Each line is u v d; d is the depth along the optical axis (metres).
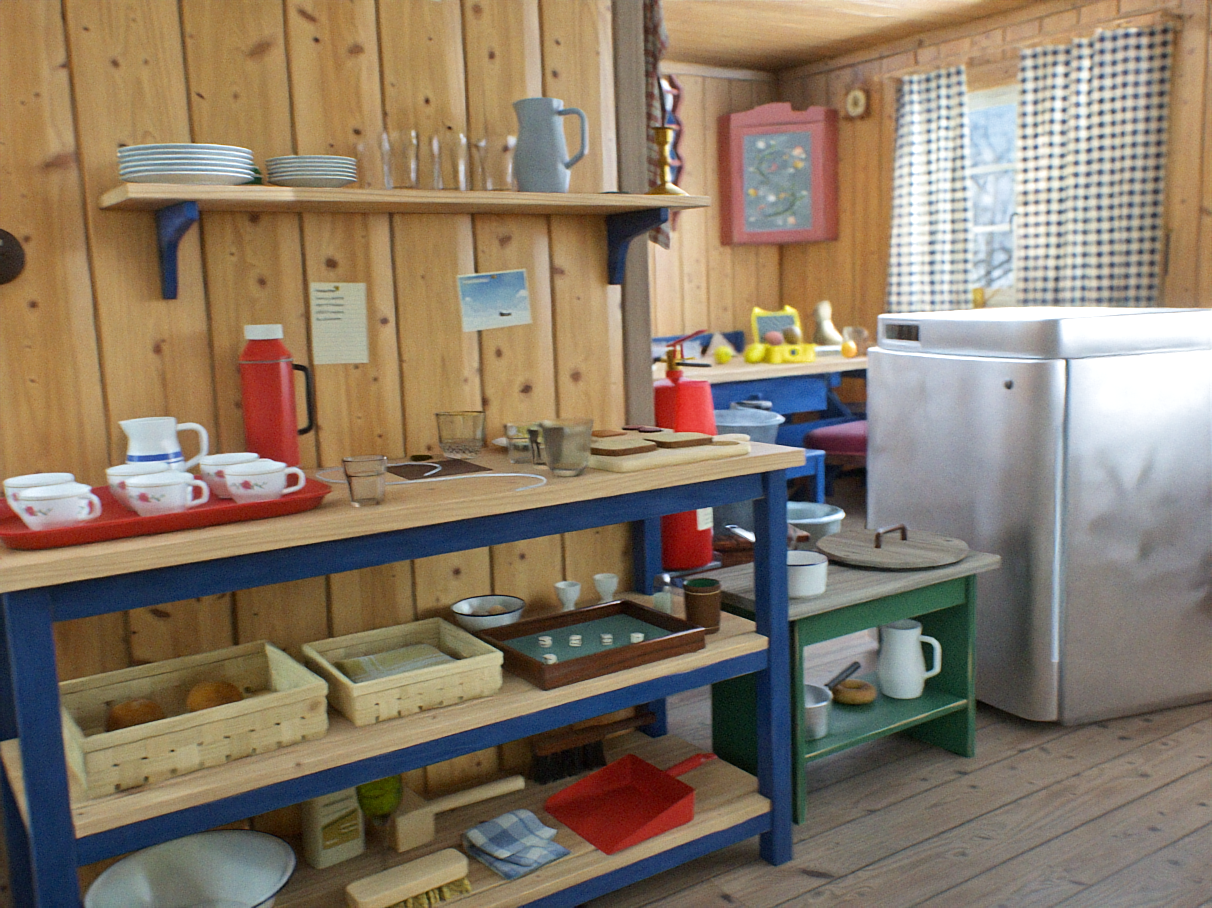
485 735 1.717
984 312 3.066
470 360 2.118
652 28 2.294
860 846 2.153
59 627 1.764
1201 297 4.375
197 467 1.856
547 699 1.772
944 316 2.880
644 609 2.098
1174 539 2.678
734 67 5.937
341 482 1.795
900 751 2.577
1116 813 2.252
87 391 1.754
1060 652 2.628
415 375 2.056
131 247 1.767
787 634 2.045
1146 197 4.431
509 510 1.664
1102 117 4.466
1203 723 2.682
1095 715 2.709
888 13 4.899
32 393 1.710
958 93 5.011
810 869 2.075
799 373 4.402
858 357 4.724
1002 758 2.522
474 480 1.778
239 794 1.512
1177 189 4.406
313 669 1.814
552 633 2.050
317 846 1.869
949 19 5.061
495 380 2.150
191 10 1.783
